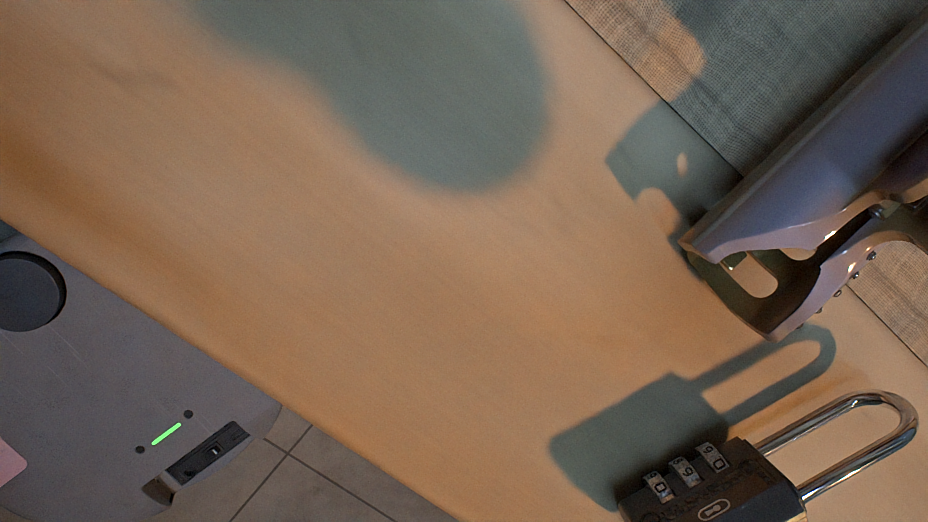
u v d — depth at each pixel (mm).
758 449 194
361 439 178
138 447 780
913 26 165
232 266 161
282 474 996
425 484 185
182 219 156
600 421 192
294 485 1004
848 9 177
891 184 144
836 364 205
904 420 183
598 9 163
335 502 1024
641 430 196
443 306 174
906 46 161
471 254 172
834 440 211
